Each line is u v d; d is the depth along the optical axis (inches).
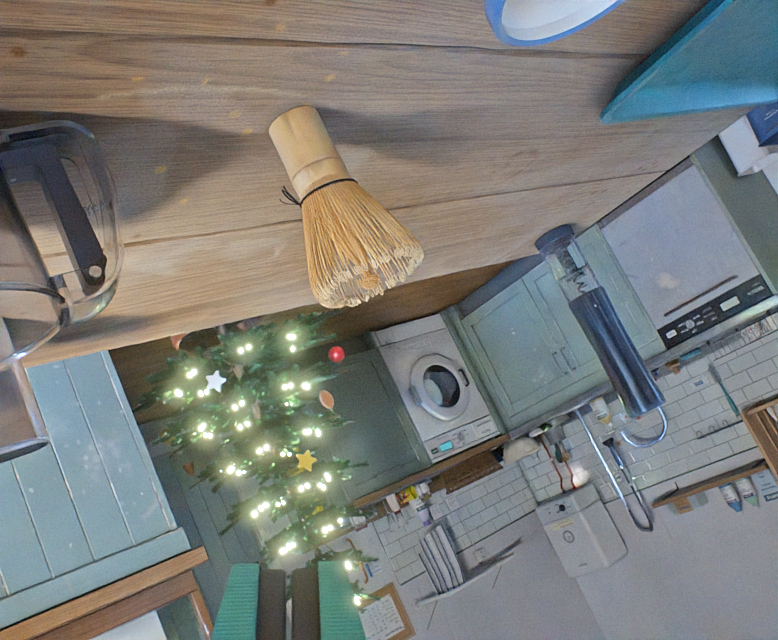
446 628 192.87
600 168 31.48
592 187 33.53
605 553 201.30
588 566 204.23
